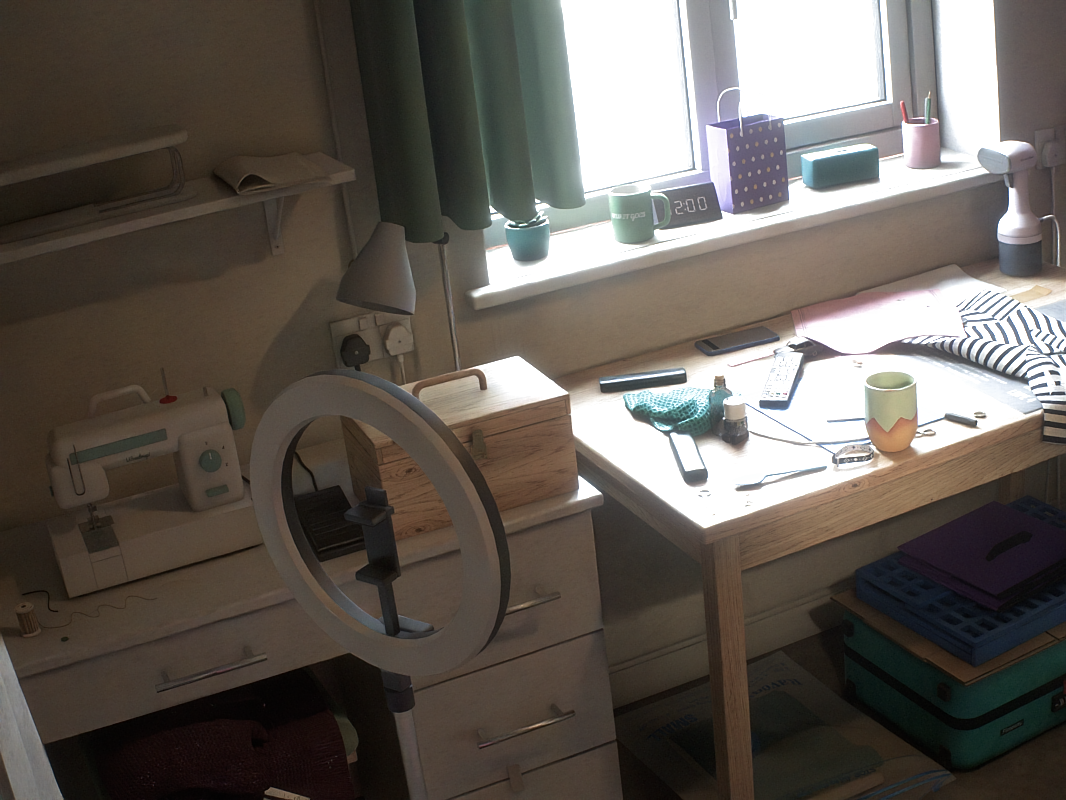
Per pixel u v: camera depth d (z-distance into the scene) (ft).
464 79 7.986
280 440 4.603
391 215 8.419
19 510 8.248
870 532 10.808
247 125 8.168
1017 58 10.164
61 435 7.211
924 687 9.073
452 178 8.278
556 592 7.671
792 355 8.848
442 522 7.559
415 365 8.989
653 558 10.085
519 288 8.957
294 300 8.570
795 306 9.972
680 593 10.261
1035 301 9.468
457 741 7.847
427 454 4.227
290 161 8.085
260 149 8.237
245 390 8.603
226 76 8.041
